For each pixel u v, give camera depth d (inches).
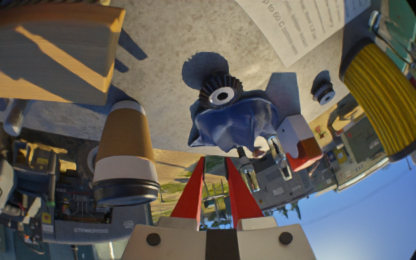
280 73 6.90
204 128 8.72
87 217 46.76
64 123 6.02
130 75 5.25
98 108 6.09
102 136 5.00
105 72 2.57
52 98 2.45
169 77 5.87
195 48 5.01
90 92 2.80
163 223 2.86
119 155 4.41
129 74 5.20
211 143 10.07
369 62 4.75
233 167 5.62
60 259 61.96
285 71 6.83
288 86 7.92
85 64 2.22
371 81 4.84
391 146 4.18
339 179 259.43
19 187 29.51
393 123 3.86
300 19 4.24
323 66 6.80
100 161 4.33
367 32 4.31
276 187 122.99
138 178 4.26
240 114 8.00
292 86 7.98
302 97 9.20
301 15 4.08
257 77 6.90
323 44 5.41
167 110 7.56
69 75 2.24
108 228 46.79
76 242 35.14
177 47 4.81
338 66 6.89
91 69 2.37
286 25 4.51
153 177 4.93
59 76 2.13
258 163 143.27
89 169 46.05
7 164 20.55
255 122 8.19
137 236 2.02
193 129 9.63
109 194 3.74
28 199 37.92
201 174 5.16
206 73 6.14
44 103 4.52
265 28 4.61
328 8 3.60
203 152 13.09
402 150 3.22
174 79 6.03
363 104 6.17
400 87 3.12
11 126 2.11
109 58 2.44
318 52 5.86
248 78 6.86
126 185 3.99
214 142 9.76
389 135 4.23
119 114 5.43
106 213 53.03
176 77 5.96
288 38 5.06
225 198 378.32
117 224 50.25
